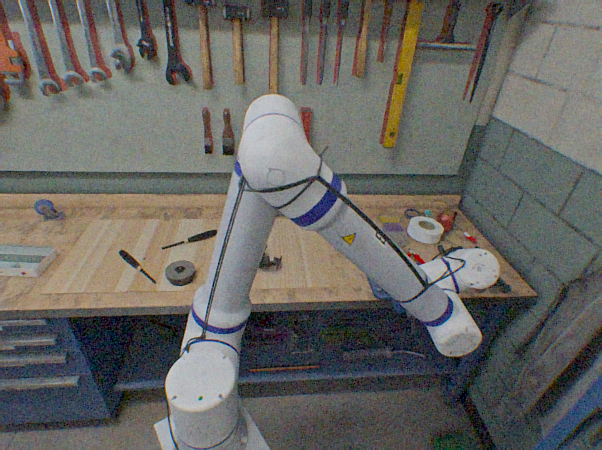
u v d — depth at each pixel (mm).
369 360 1907
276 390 1963
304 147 551
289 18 1378
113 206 1776
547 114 1367
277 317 2127
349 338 1970
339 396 1951
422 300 725
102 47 1380
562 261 1303
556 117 1325
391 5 1345
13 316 1226
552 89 1343
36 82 1430
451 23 1388
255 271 849
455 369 1886
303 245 1588
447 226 1715
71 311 1235
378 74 1523
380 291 1335
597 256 1169
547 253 1371
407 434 1799
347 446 1737
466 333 754
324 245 1596
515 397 1319
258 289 1345
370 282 1386
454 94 1599
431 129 1684
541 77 1394
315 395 1949
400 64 1455
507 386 1597
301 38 1420
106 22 1335
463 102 1623
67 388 1529
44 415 1628
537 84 1414
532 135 1442
